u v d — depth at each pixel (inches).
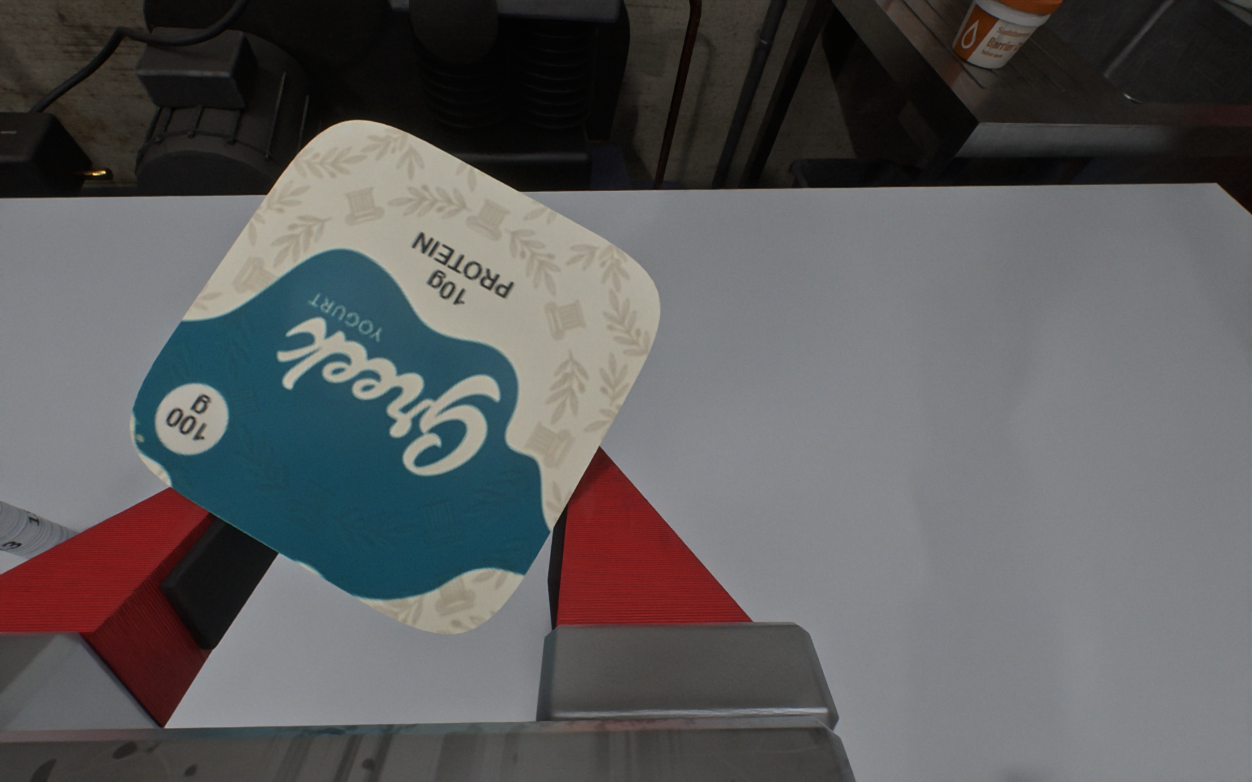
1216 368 20.70
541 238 3.21
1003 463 17.04
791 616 13.68
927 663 13.53
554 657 2.17
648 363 17.23
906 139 51.17
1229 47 36.64
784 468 15.89
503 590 2.96
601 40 33.74
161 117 25.58
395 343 3.12
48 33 32.15
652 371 17.09
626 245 19.91
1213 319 22.24
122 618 2.50
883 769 12.18
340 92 33.45
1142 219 25.47
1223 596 15.62
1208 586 15.72
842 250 21.40
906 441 16.98
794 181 43.34
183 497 3.15
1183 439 18.58
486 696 11.90
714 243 20.61
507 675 12.16
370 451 3.04
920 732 12.68
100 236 16.97
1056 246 23.44
